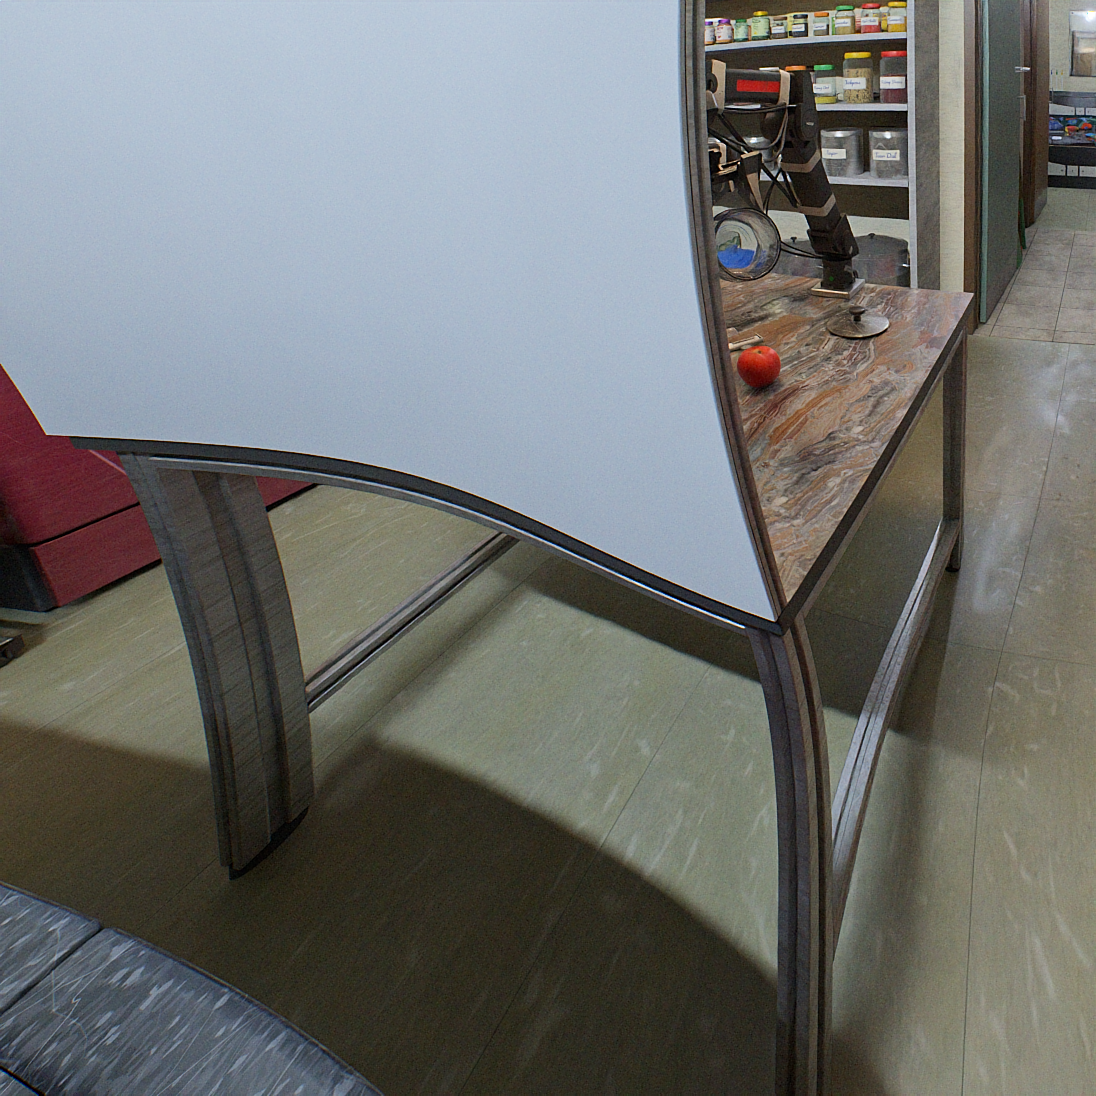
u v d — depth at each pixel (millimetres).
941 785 780
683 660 963
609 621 1035
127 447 638
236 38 416
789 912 501
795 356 899
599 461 393
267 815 810
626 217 324
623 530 411
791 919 505
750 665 964
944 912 685
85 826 905
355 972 724
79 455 1177
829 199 1081
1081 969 661
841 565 1310
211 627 723
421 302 434
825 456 642
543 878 741
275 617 761
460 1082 655
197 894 813
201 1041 224
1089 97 8024
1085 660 981
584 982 679
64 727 1029
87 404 616
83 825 907
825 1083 571
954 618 1129
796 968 525
